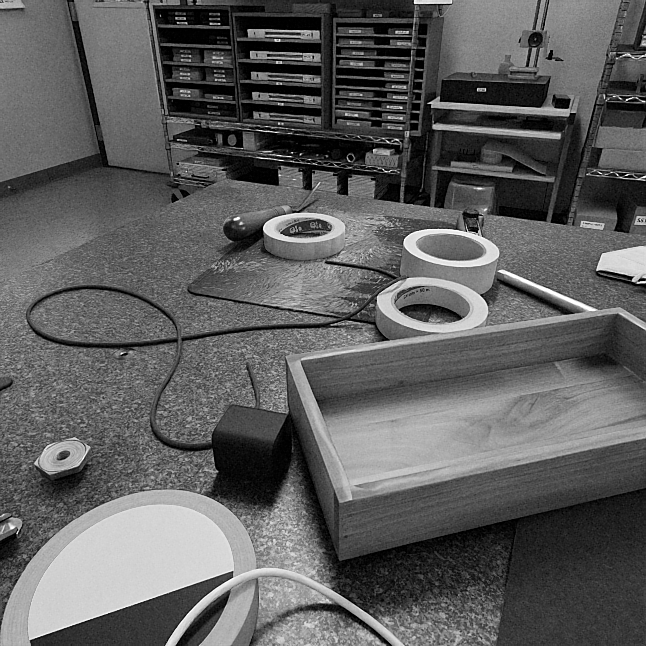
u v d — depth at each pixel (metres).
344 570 0.315
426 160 3.113
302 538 0.333
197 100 3.084
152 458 0.392
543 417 0.411
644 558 0.319
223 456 0.366
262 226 0.748
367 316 0.564
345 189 3.109
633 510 0.349
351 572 0.313
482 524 0.330
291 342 0.525
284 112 2.970
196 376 0.477
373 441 0.389
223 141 3.181
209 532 0.308
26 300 0.599
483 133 2.512
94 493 0.364
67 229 3.189
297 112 2.939
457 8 2.859
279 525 0.341
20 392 0.458
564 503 0.342
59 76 3.908
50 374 0.480
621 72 2.700
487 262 0.593
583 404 0.425
